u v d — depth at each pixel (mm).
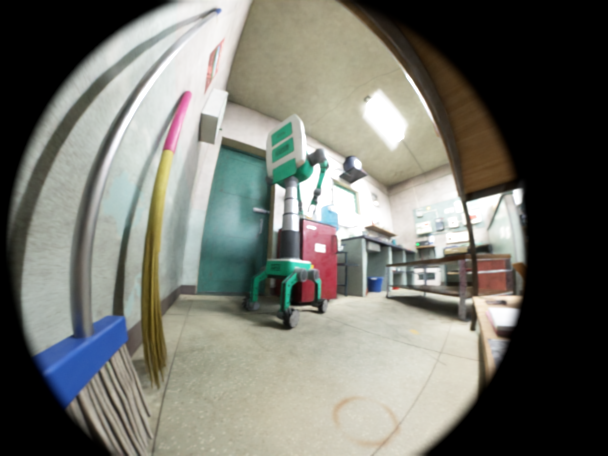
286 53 1106
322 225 1442
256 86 1584
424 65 124
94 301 192
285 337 631
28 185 54
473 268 426
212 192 1721
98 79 86
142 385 230
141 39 103
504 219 645
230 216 1801
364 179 3078
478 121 153
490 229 1206
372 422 169
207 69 539
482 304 271
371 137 2185
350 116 1879
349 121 1978
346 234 2420
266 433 176
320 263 1364
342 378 333
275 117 2115
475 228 1612
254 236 1902
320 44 939
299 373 373
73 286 82
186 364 362
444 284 2131
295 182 1190
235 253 1768
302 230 1340
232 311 981
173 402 214
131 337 335
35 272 74
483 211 1449
